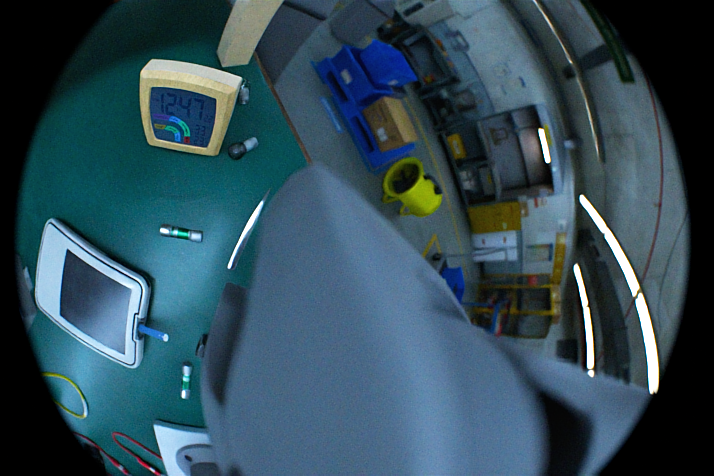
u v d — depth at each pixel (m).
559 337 2.255
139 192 0.125
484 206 3.125
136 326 0.098
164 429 0.078
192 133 0.140
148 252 0.134
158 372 0.114
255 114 0.228
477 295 3.950
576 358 1.537
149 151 0.128
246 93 0.200
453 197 3.050
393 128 1.255
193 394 0.138
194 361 0.153
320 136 1.219
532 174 2.458
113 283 0.086
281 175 0.259
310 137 1.163
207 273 0.184
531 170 2.437
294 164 0.274
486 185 2.846
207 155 0.185
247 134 0.222
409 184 1.457
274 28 0.500
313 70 1.190
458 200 3.266
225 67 0.182
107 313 0.073
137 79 0.082
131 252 0.118
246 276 0.218
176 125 0.120
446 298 0.062
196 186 0.178
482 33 1.487
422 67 2.656
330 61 1.169
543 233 2.809
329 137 1.273
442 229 2.523
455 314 0.065
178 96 0.091
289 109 1.054
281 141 0.259
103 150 0.075
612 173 0.959
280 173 0.258
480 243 3.624
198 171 0.179
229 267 0.202
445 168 2.939
